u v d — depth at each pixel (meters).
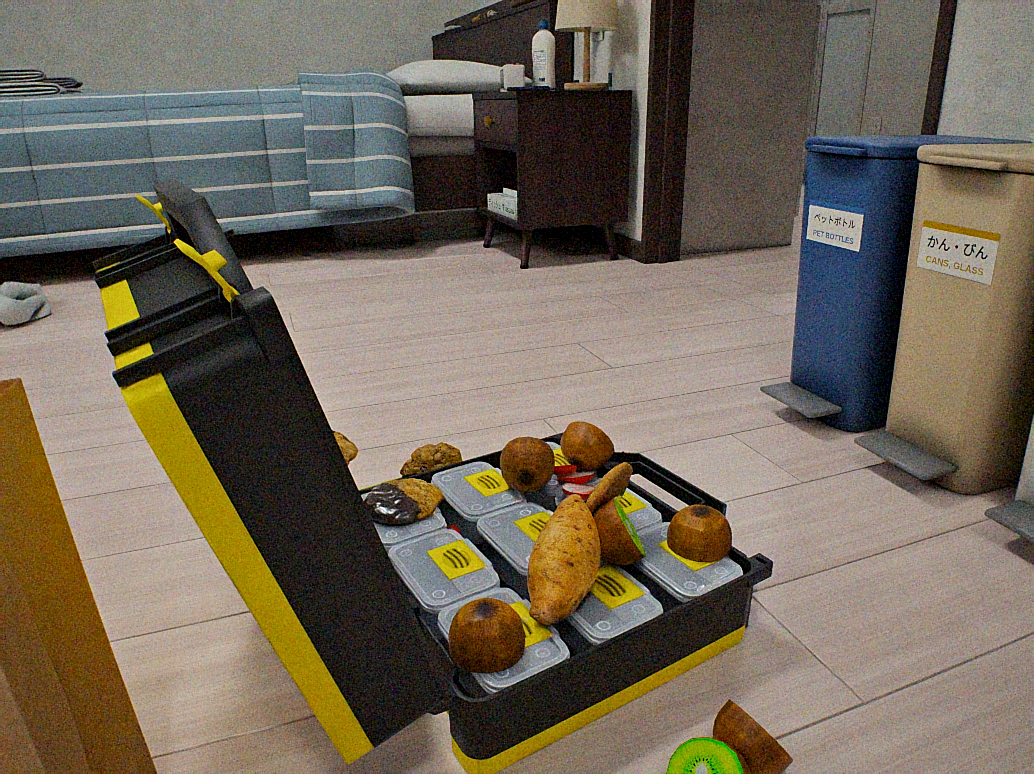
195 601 0.671
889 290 0.900
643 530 0.646
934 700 0.542
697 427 1.013
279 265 2.071
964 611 0.637
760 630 0.624
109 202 1.871
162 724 0.534
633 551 0.574
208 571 0.715
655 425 1.021
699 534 0.595
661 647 0.548
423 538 0.640
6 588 0.271
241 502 0.332
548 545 0.544
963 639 0.603
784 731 0.521
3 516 0.313
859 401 0.963
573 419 1.045
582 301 1.646
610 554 0.579
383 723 0.423
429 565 0.660
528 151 1.838
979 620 0.625
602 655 0.513
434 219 2.486
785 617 0.638
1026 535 0.685
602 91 1.851
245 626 0.638
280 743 0.518
